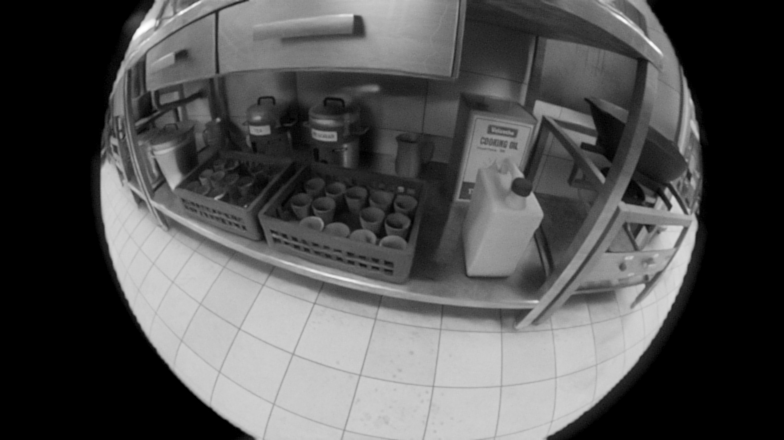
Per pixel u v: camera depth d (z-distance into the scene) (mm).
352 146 966
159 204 689
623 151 321
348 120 886
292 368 505
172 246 751
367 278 604
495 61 900
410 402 461
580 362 485
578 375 440
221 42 323
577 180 696
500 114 704
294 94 1112
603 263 474
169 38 314
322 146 922
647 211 379
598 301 694
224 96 1168
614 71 765
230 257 801
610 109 752
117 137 587
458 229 780
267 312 649
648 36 564
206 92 1169
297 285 763
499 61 897
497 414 399
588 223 416
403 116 1093
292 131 1220
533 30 610
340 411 415
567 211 961
